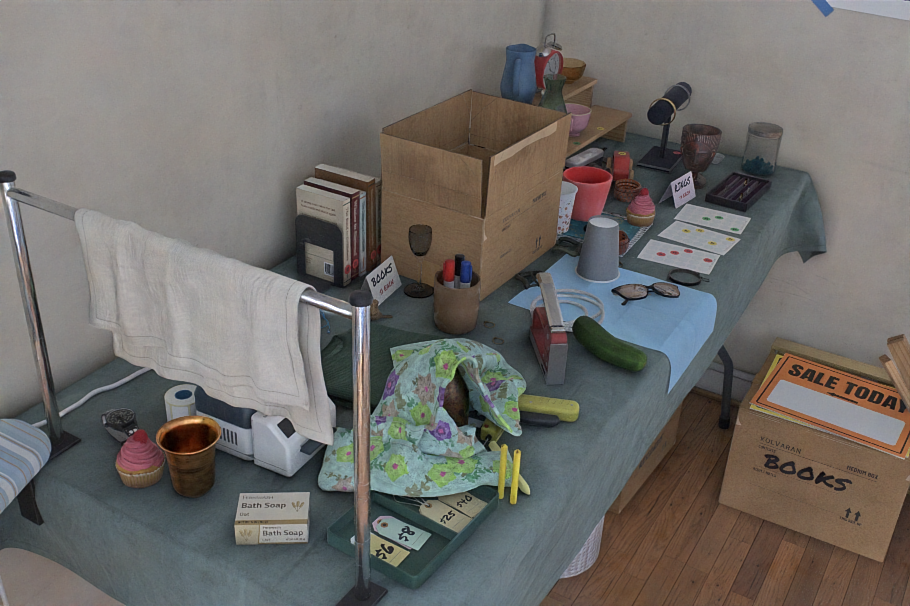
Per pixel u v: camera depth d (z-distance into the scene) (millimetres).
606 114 2600
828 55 2383
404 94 2217
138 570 1334
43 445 1219
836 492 2327
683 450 2692
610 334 1685
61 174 1462
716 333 2017
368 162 2169
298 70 1870
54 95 1412
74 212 1177
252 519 1266
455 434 1361
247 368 1122
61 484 1371
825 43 2376
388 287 1860
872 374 2488
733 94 2541
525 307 1840
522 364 1672
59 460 1406
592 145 2614
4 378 1479
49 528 1426
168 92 1600
